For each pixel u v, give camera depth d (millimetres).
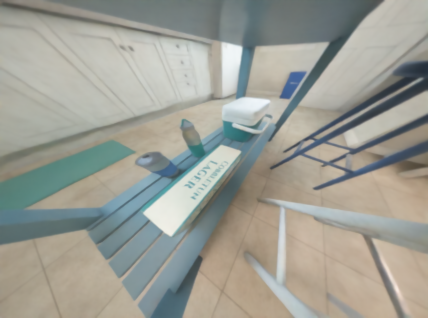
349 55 1102
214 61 1539
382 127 714
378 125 750
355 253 385
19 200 533
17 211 201
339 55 1135
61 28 560
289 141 943
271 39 333
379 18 886
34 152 727
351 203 523
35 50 540
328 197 547
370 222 143
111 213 325
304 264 364
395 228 123
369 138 754
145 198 358
